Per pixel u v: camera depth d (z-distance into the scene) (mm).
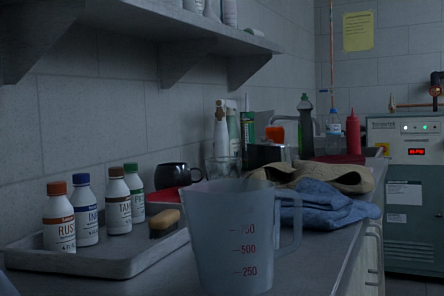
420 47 3455
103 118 1166
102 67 1166
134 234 929
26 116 940
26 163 939
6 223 895
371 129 3037
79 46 1089
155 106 1400
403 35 3488
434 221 2950
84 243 859
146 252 735
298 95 3182
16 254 767
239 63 1936
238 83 1945
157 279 695
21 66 868
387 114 3196
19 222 923
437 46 3416
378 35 3547
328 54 3686
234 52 1787
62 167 1030
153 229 872
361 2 3573
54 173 1008
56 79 1018
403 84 3512
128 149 1265
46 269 745
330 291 629
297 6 3169
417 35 3456
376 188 1336
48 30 840
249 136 1722
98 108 1148
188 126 1605
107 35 1188
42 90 980
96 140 1139
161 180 1267
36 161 962
